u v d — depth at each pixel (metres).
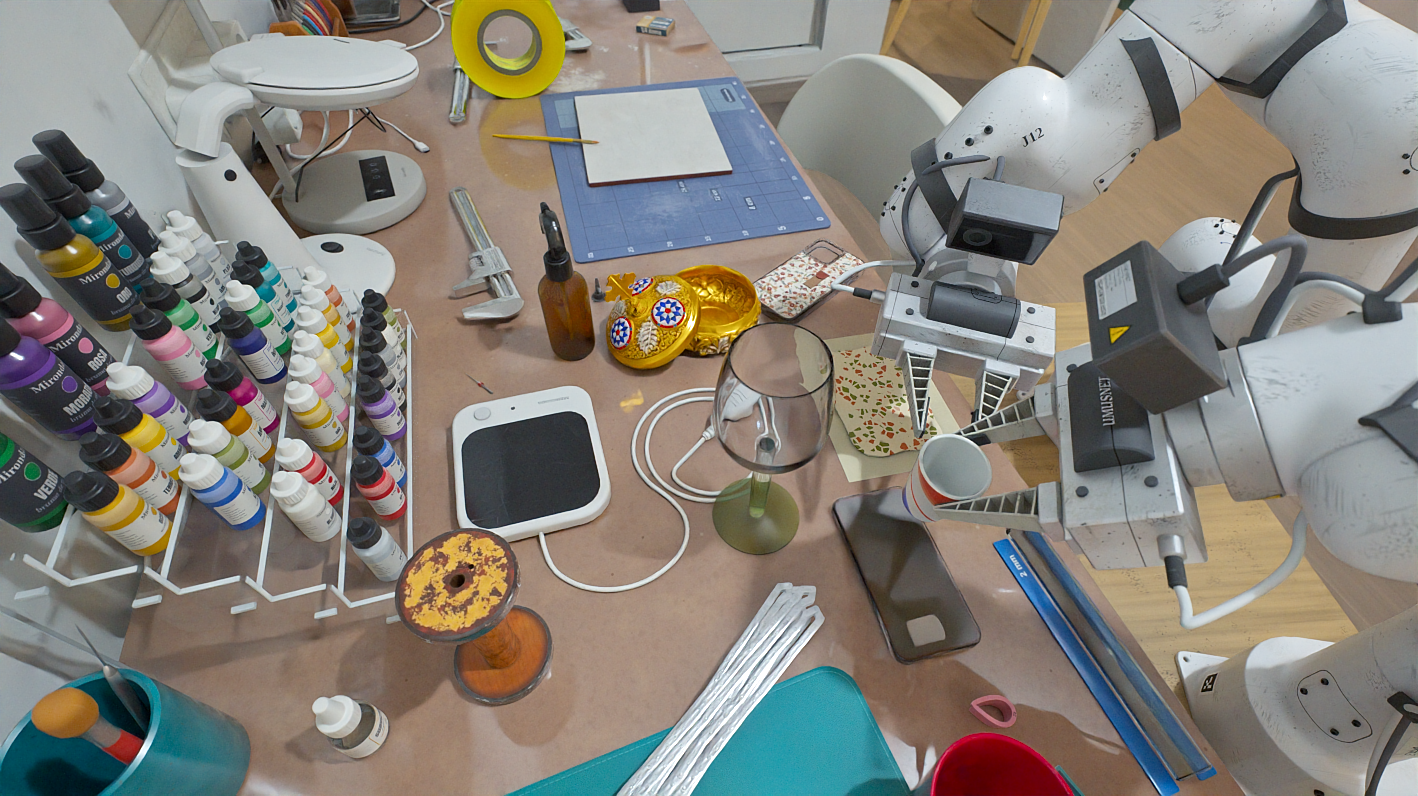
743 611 0.515
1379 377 0.273
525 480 0.564
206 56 0.786
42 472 0.366
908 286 0.518
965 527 0.569
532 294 0.747
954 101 0.908
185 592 0.398
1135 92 0.445
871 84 0.996
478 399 0.646
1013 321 0.482
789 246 0.818
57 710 0.295
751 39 2.434
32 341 0.382
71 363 0.416
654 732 0.458
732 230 0.830
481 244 0.785
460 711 0.463
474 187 0.882
